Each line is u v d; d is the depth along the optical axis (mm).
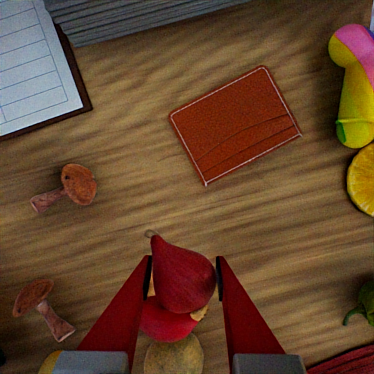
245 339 159
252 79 307
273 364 142
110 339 158
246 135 305
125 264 310
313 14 313
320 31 313
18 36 306
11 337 309
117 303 182
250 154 302
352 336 312
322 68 312
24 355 309
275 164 312
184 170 311
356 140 284
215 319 310
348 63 290
